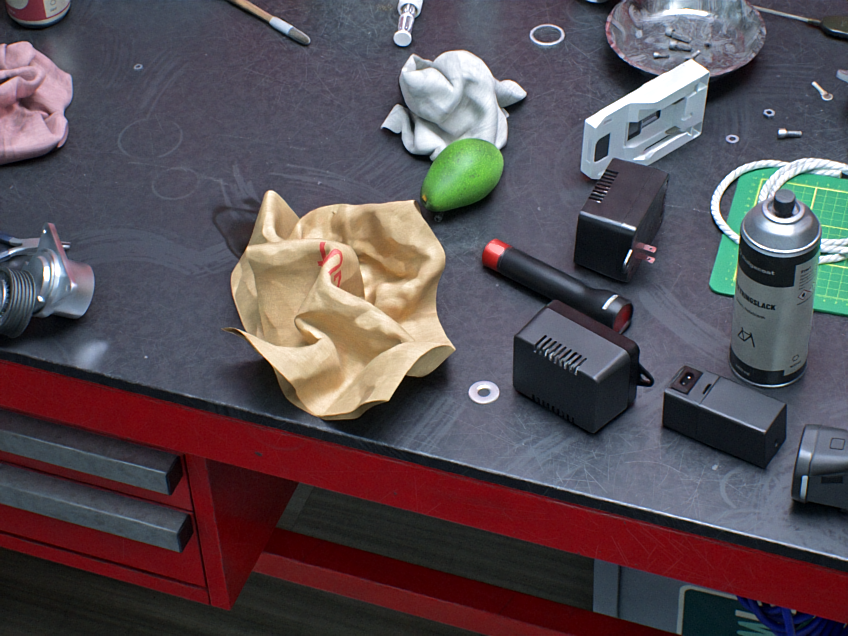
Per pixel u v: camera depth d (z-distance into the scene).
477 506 1.726
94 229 1.922
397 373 1.680
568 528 1.702
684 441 1.700
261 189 1.953
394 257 1.803
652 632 2.203
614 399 1.698
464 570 2.760
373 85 2.062
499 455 1.697
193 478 1.925
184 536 1.964
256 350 1.777
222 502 1.964
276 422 1.742
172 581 2.054
